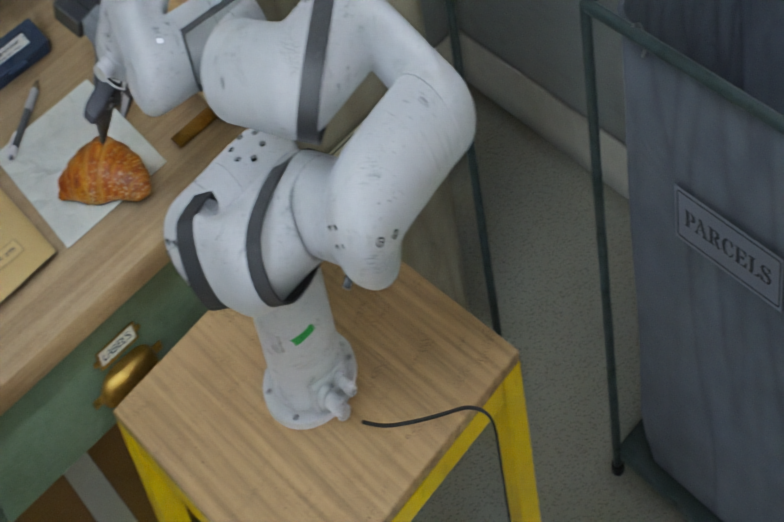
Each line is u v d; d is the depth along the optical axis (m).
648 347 2.144
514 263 2.757
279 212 1.263
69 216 1.700
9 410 1.585
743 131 1.684
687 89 1.738
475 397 1.528
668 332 2.070
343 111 2.044
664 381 2.152
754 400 1.956
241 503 1.507
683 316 2.011
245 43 1.188
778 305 1.785
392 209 1.114
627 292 2.645
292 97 1.139
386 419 1.536
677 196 1.861
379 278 1.144
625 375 2.523
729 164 1.740
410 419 1.529
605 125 2.751
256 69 1.159
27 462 1.635
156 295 1.686
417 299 1.639
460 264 2.442
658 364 2.143
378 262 1.126
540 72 2.864
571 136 2.866
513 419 1.603
